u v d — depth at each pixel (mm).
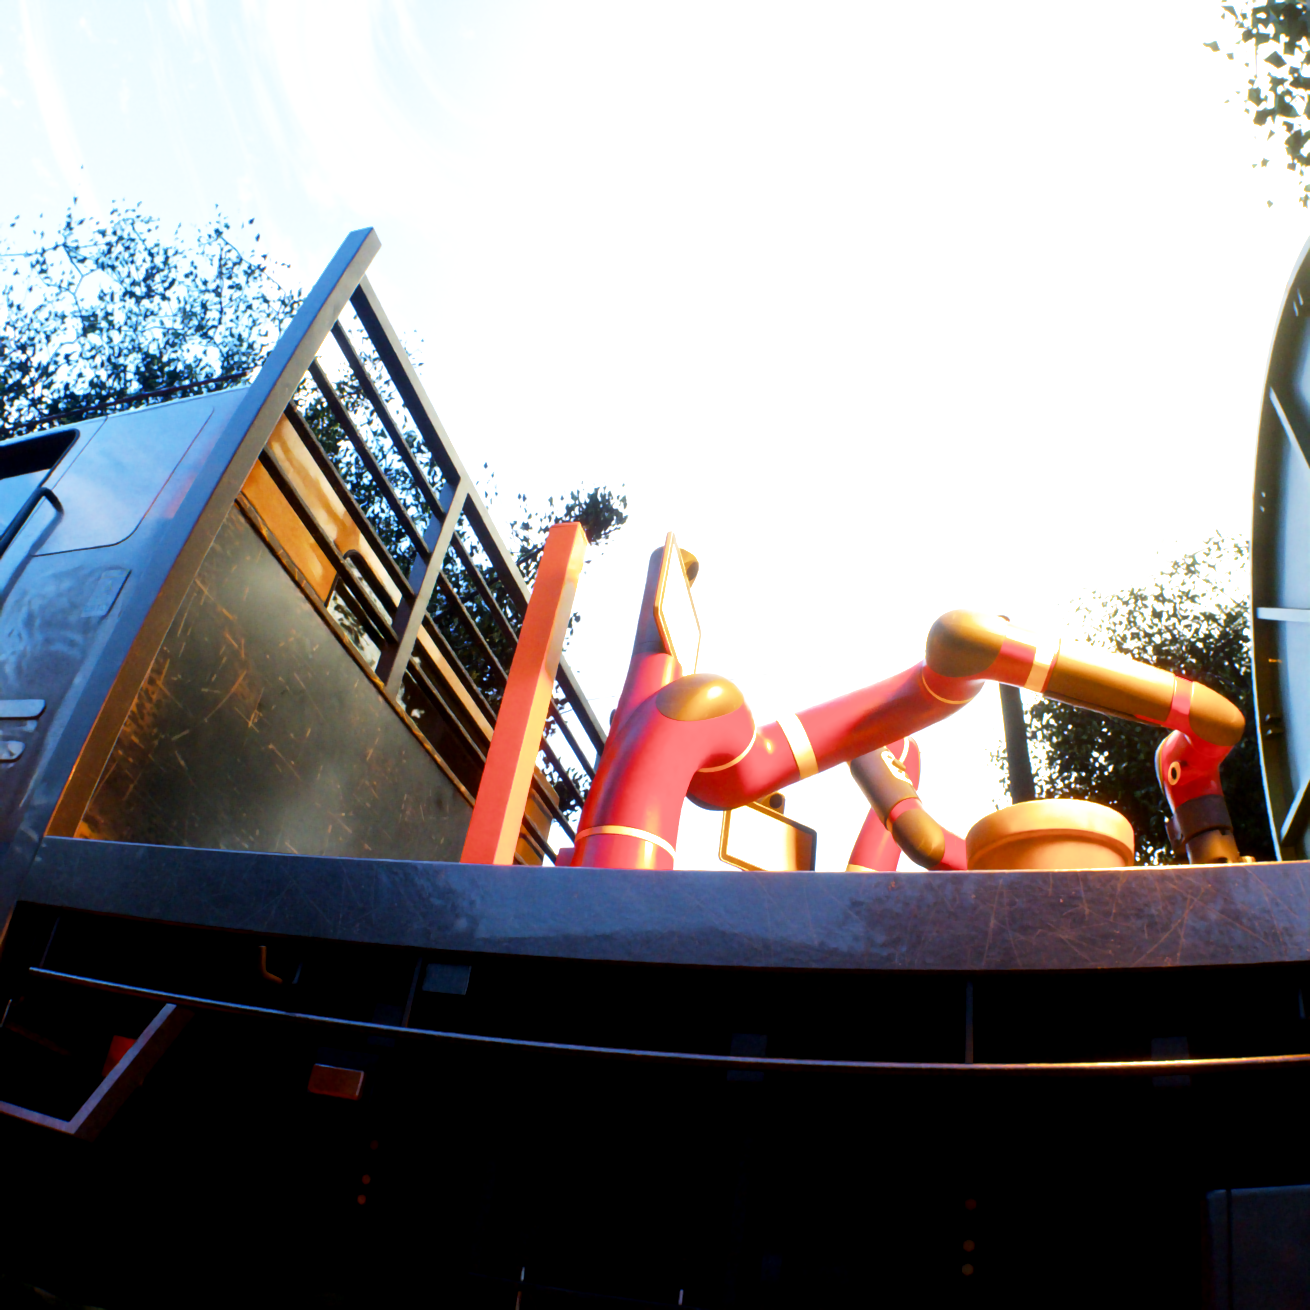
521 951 1158
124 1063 1248
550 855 3597
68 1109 1998
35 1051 2271
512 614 11610
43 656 1903
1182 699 1377
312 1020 1172
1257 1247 902
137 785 1684
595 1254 1324
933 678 1548
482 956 1169
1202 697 1377
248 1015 1198
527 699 1422
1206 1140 1931
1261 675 3551
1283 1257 887
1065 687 1415
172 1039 1300
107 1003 1502
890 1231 1541
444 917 1208
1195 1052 1374
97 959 1541
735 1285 1046
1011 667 1435
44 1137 1965
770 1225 1328
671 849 1330
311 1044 2057
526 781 1383
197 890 1317
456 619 10172
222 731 1923
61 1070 1805
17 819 1655
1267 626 3551
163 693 1762
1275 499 3363
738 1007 1368
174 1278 1978
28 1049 2279
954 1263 1472
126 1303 2088
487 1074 1424
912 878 1102
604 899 1175
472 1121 2586
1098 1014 1252
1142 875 1036
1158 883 1026
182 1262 2014
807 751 1574
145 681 1717
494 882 1222
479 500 3095
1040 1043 1380
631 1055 1064
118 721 1633
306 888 1279
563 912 1177
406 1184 1766
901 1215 1549
